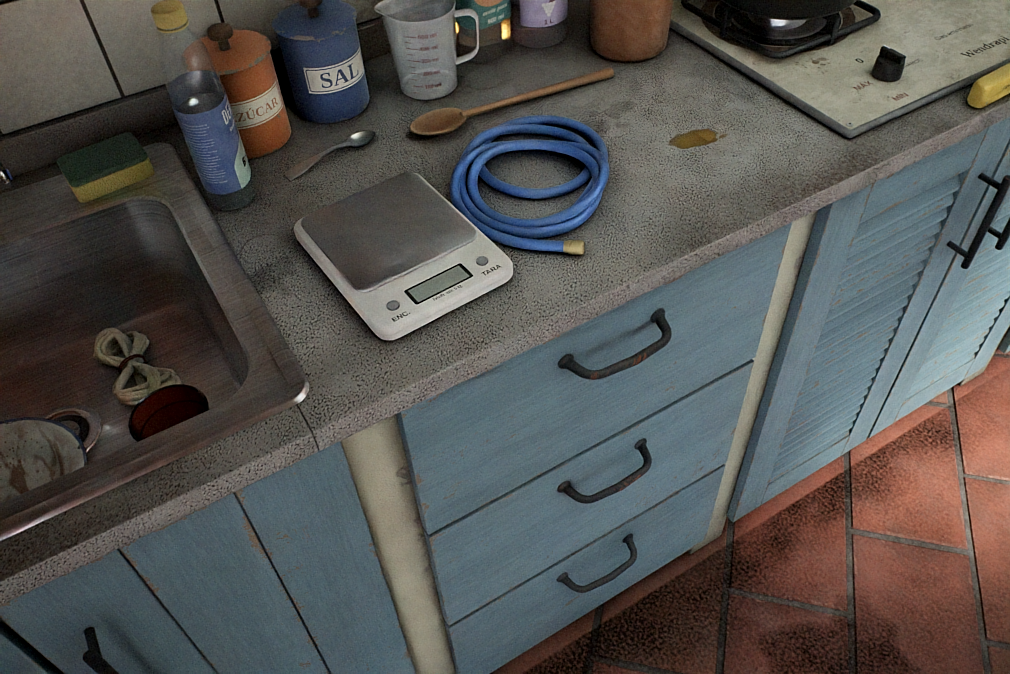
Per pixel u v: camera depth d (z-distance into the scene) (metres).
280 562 0.882
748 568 1.614
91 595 0.758
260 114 1.019
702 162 1.011
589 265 0.896
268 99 1.018
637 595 1.587
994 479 1.727
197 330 1.093
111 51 1.028
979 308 1.574
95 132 1.070
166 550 0.773
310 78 1.053
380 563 1.032
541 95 1.112
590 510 1.210
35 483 0.940
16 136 1.024
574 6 1.294
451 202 0.980
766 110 1.080
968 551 1.622
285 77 1.159
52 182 1.035
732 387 1.199
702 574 1.610
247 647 0.954
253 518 0.811
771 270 1.042
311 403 0.785
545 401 0.957
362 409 0.778
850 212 1.054
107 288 1.062
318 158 1.035
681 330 1.018
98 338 1.045
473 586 1.165
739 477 1.491
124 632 0.817
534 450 1.015
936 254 1.284
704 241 0.914
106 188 1.008
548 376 0.927
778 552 1.634
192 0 1.040
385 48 1.212
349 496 0.872
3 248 0.966
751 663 1.492
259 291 0.891
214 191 0.962
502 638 1.343
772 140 1.035
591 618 1.561
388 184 0.961
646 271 0.886
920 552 1.621
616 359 0.981
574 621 1.558
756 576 1.603
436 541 1.029
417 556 1.069
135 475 0.736
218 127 0.907
